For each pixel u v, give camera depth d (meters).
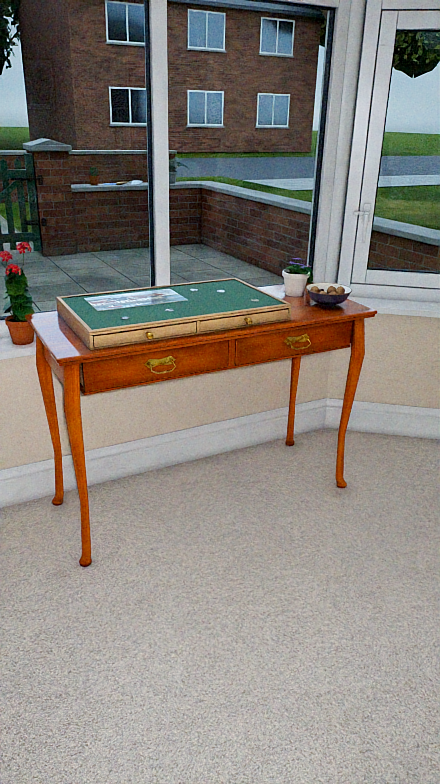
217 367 1.881
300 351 2.013
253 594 1.817
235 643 1.647
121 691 1.502
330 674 1.562
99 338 1.657
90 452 2.287
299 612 1.755
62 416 2.185
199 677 1.545
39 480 2.219
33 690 1.500
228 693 1.504
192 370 1.842
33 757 1.344
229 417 2.545
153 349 1.720
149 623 1.705
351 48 2.281
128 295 1.976
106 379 1.718
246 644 1.645
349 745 1.386
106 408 2.256
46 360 1.932
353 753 1.369
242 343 1.891
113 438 2.319
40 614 1.727
